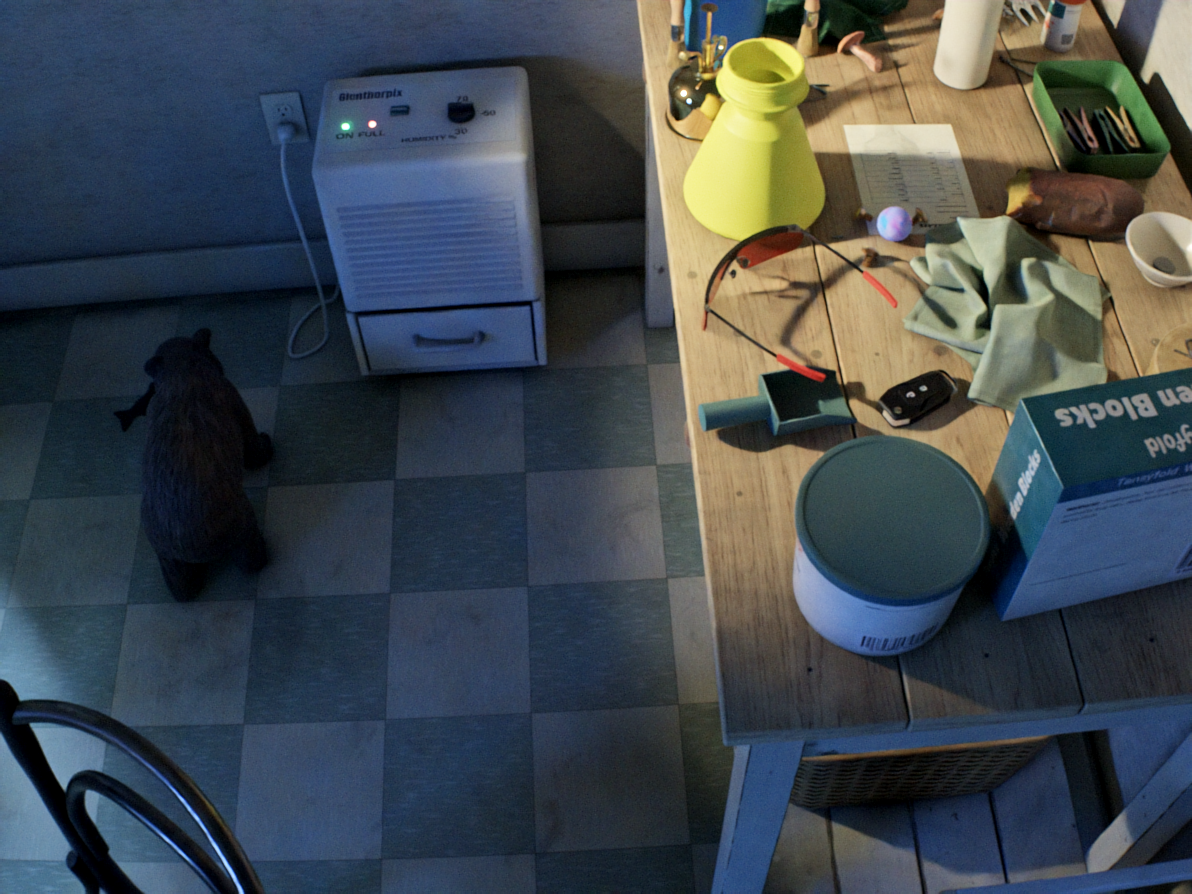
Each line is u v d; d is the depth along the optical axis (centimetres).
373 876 185.3
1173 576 107.6
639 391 237.5
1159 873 120.6
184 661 206.9
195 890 184.0
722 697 103.9
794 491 115.4
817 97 147.6
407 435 233.0
